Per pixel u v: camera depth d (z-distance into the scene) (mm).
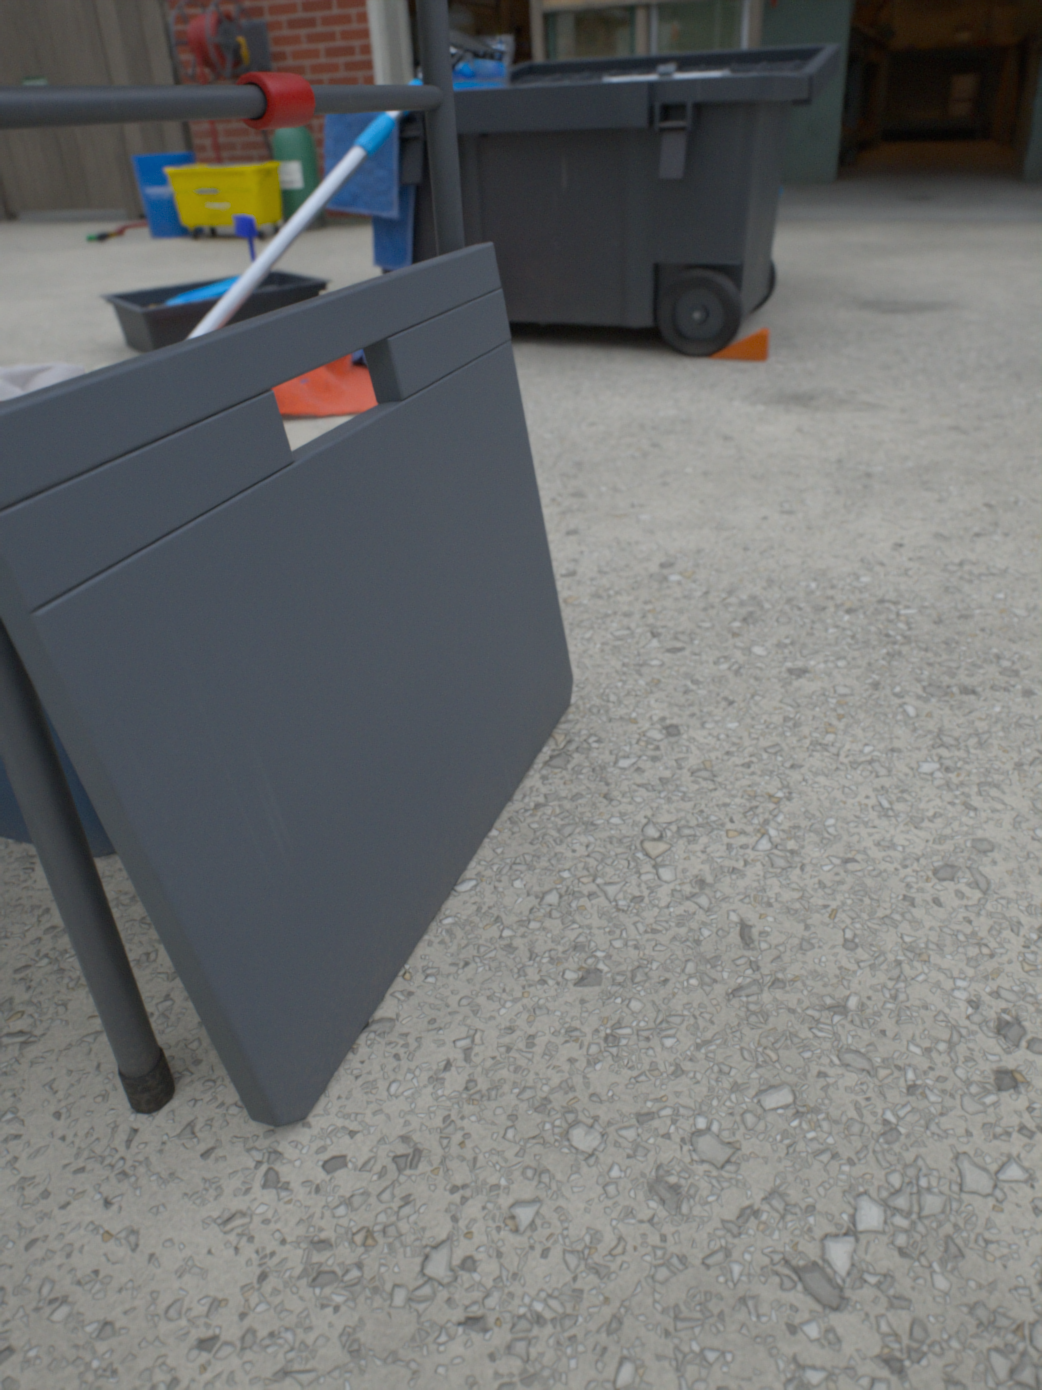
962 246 3280
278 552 497
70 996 597
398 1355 415
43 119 382
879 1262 440
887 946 606
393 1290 439
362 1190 481
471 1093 527
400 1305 433
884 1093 516
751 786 755
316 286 2331
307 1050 514
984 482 1311
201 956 444
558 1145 498
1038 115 5263
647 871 676
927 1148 488
